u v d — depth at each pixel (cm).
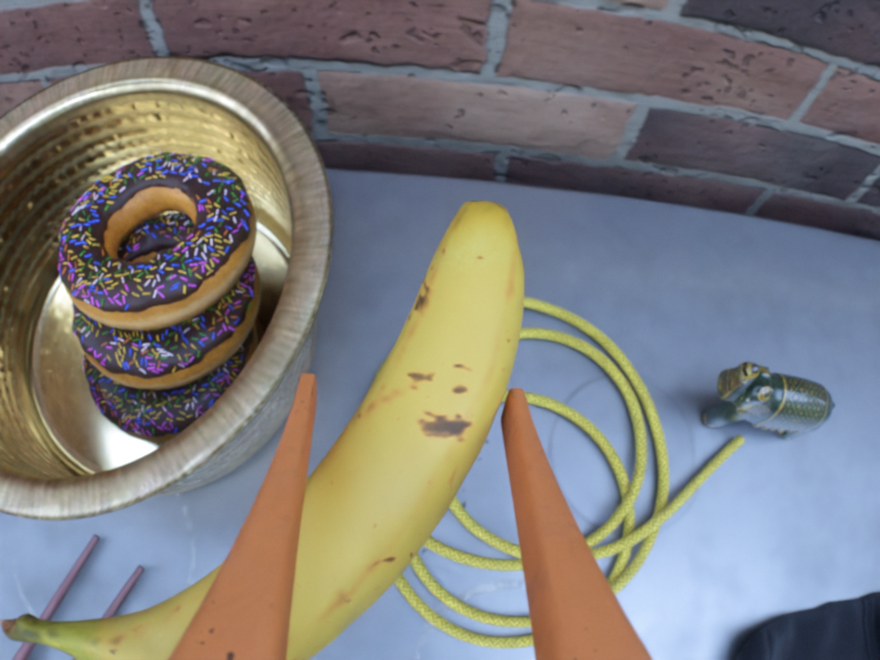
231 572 9.4
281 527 10.3
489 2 29.0
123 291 24.3
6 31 30.2
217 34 31.9
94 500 20.4
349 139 41.0
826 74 29.3
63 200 32.7
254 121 27.3
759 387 27.9
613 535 31.3
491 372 13.5
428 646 28.9
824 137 34.4
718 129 35.9
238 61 34.1
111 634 12.6
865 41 26.3
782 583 30.3
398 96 36.6
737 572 30.5
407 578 30.2
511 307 13.9
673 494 32.2
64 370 33.4
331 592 12.5
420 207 38.4
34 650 27.3
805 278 37.7
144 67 28.4
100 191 27.5
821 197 40.6
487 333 13.6
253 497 31.4
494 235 14.3
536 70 33.4
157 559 29.9
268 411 28.8
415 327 13.9
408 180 39.1
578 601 9.8
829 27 26.2
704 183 41.5
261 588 9.3
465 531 31.2
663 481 31.7
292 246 25.0
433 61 33.5
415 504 12.9
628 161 40.4
